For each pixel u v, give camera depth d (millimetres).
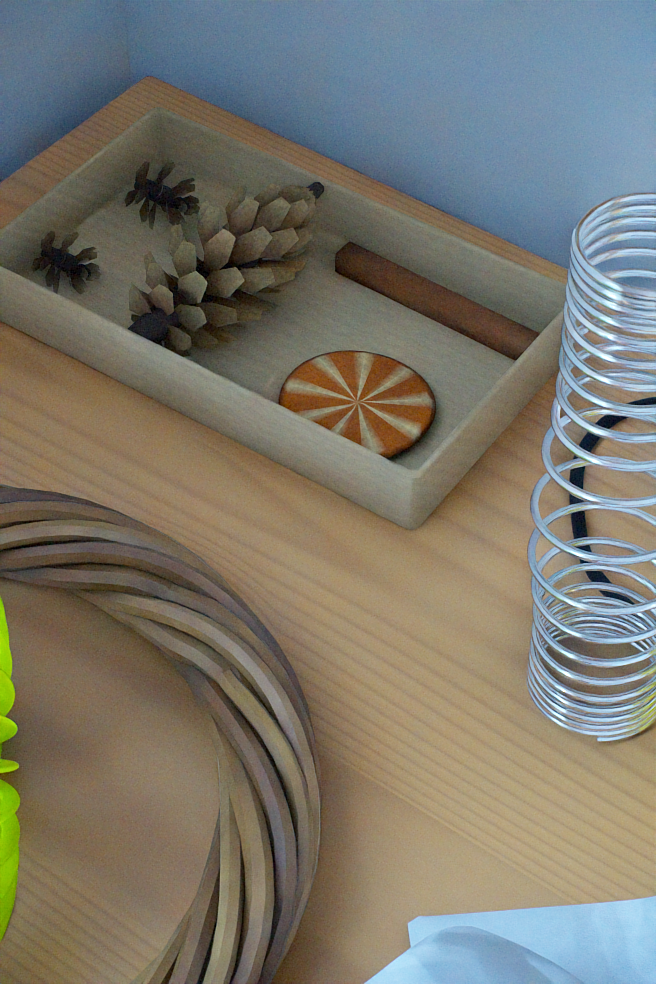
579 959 576
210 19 870
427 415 724
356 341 760
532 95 779
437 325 766
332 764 628
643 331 504
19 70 859
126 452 722
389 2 796
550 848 607
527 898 595
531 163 803
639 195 525
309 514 702
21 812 615
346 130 860
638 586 680
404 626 667
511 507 705
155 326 724
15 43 848
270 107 882
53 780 623
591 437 722
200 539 693
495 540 694
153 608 638
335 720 640
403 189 861
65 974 577
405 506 687
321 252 796
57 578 657
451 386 743
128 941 584
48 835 609
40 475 714
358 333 763
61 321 743
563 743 634
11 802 536
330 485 706
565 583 681
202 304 733
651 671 613
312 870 581
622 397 744
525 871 602
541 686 630
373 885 598
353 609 672
